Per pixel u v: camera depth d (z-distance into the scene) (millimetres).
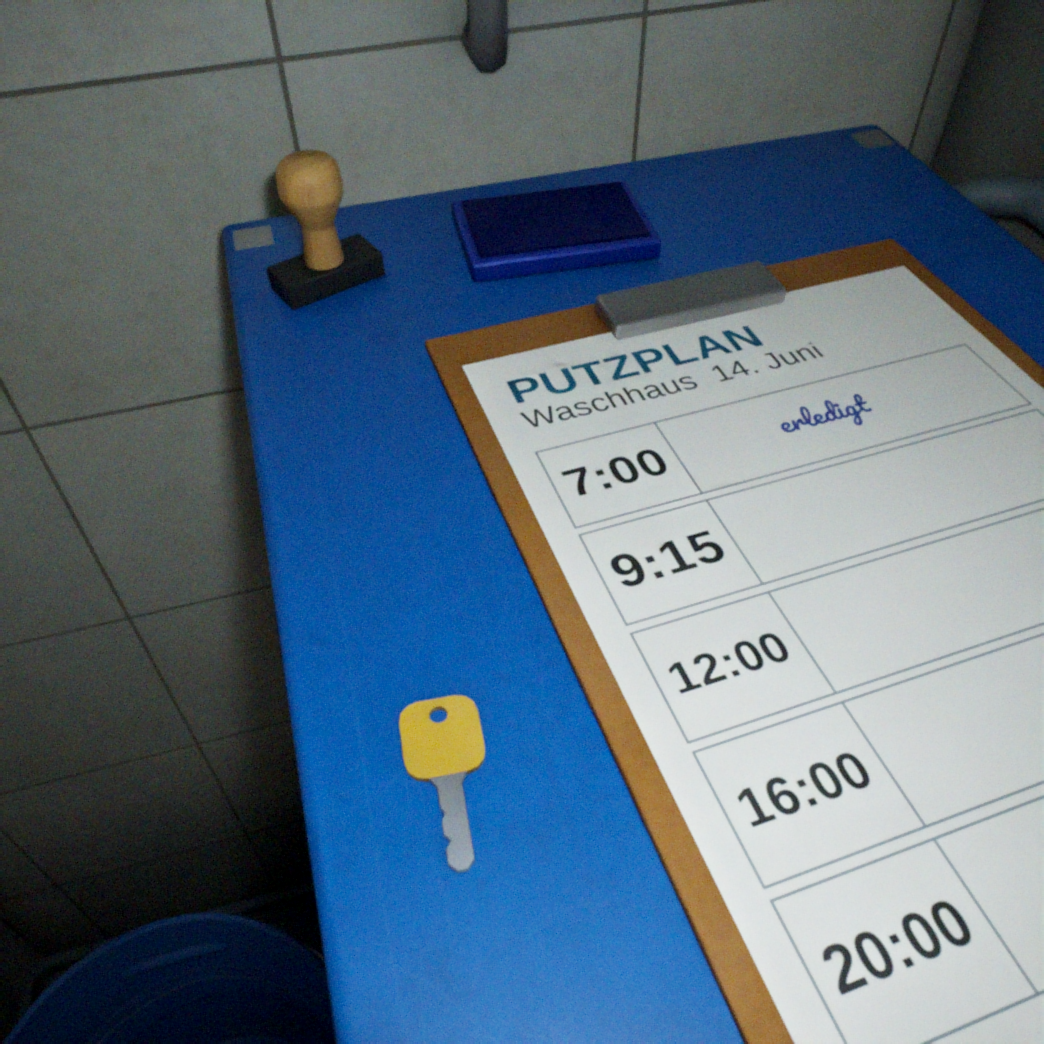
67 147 479
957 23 572
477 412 362
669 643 287
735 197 478
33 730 803
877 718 269
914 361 379
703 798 253
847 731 266
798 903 234
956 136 612
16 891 982
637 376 374
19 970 1025
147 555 696
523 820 254
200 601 747
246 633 791
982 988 220
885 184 485
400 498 337
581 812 255
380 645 294
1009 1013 216
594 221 441
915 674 279
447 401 372
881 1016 216
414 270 436
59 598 702
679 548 313
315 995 805
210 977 848
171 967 821
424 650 292
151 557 698
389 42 487
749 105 572
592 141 559
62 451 609
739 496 329
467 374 377
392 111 513
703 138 579
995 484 331
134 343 569
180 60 465
